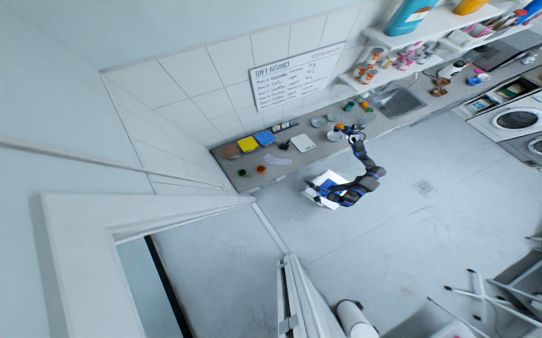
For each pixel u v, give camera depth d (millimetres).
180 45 597
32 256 166
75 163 271
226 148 1354
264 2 582
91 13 436
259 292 1799
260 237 2011
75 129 317
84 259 189
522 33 1741
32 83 299
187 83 757
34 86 298
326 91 1402
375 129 1591
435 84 1820
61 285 160
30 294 150
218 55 693
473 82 1839
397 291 1813
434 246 1988
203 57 674
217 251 1948
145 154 480
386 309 1751
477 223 2094
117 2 437
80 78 443
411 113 1669
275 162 1444
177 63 652
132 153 429
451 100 1739
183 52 623
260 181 1381
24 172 204
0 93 240
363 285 1831
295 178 2304
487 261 1931
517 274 1884
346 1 709
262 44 731
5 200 175
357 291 1810
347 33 883
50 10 403
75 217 208
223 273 1864
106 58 541
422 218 2112
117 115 486
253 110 1201
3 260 149
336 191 1639
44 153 236
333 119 1629
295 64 921
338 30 838
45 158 236
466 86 1819
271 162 1443
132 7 457
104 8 437
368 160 1162
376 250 1966
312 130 1580
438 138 2576
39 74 327
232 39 655
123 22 478
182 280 1836
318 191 1219
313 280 1846
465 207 2170
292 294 1168
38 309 149
